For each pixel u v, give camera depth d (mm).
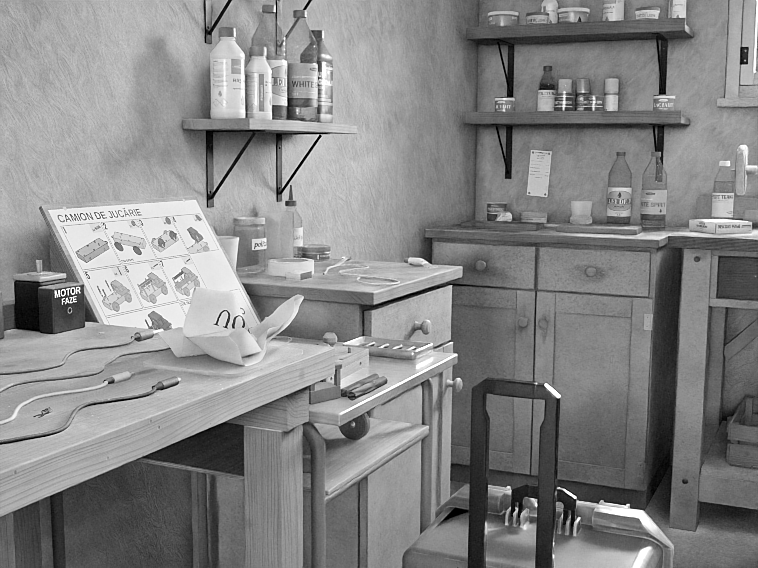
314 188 2621
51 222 1629
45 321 1453
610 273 3031
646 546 1500
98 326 1522
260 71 2121
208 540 2189
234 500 2144
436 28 3321
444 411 2372
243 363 1220
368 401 1487
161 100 2011
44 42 1705
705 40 3356
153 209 1878
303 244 2586
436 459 2366
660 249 3047
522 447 3221
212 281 1918
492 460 3273
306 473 1552
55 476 887
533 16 3418
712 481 2912
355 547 2025
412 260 2371
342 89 2731
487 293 3213
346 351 1694
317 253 2444
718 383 3381
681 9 3312
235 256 2129
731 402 3457
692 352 2891
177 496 2147
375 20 2892
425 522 1864
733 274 2818
